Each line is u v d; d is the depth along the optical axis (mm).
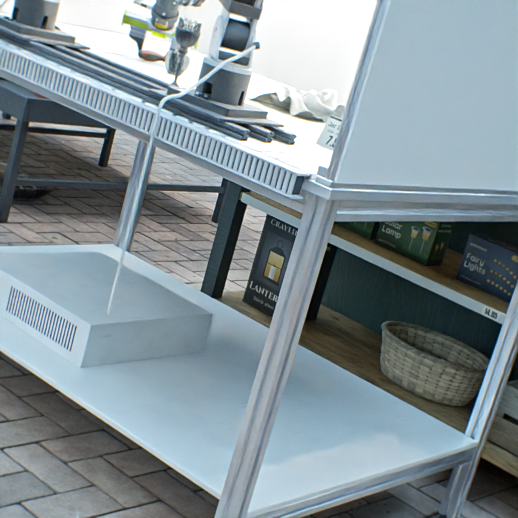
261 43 3217
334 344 3430
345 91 3045
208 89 2149
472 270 3084
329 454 2455
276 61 3186
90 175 5413
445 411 3135
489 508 3007
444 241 3192
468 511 2953
